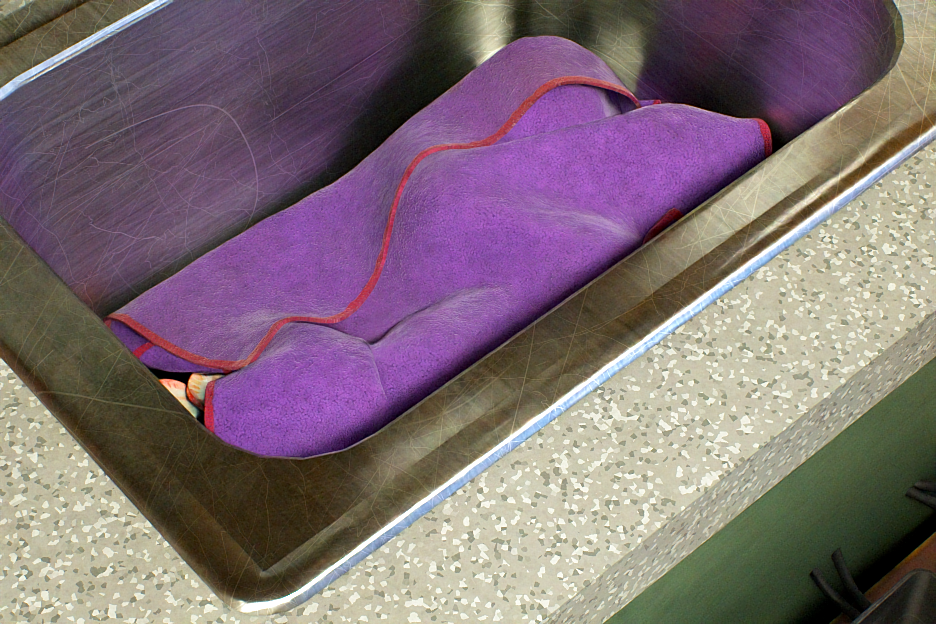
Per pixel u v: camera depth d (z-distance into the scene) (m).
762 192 0.789
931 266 0.768
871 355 0.741
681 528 0.709
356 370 0.868
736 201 0.786
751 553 0.785
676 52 1.002
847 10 0.889
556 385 0.727
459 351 0.877
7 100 0.831
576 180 0.948
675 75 1.012
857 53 0.895
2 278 0.763
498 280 0.926
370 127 1.013
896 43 0.848
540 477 0.707
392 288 0.953
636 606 0.728
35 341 0.742
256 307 0.951
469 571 0.682
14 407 0.727
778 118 0.964
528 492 0.703
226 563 0.680
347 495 0.699
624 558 0.688
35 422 0.723
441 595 0.676
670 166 0.951
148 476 0.703
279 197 0.995
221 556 0.682
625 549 0.688
